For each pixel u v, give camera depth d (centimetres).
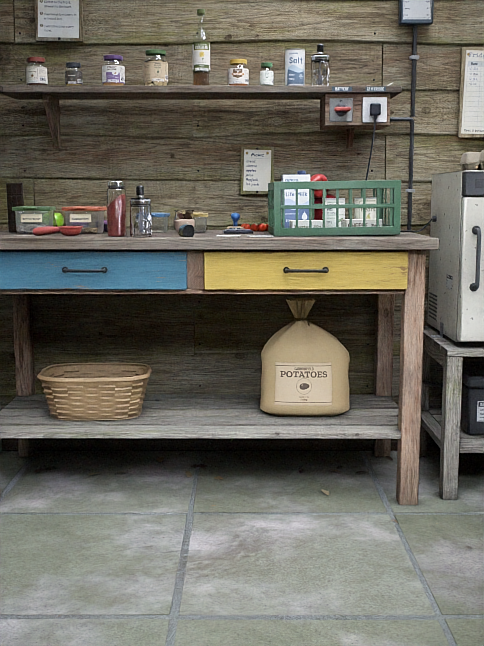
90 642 188.9
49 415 291.6
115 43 310.2
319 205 265.3
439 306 298.4
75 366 303.4
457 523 257.7
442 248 293.9
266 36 309.8
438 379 328.6
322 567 227.3
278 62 311.5
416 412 268.0
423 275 261.7
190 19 309.3
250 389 329.0
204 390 329.0
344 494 282.6
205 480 296.5
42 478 298.5
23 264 259.9
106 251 259.4
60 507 270.7
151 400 313.7
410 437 269.3
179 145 316.1
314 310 324.3
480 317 270.0
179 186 318.4
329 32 309.7
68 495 281.6
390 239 256.2
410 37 309.8
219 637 191.2
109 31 309.6
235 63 301.1
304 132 315.0
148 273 260.3
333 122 292.7
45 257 259.6
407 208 319.0
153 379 328.6
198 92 289.5
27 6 308.9
